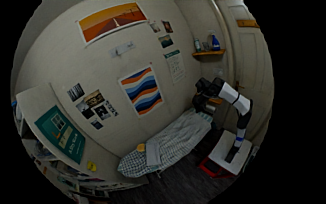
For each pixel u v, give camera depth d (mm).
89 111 507
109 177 318
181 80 767
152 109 699
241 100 137
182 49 694
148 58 591
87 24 360
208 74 803
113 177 348
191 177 453
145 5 461
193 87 877
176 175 605
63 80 388
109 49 477
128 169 445
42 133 116
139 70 584
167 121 827
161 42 595
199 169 506
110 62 500
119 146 678
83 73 445
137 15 467
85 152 355
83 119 499
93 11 339
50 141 141
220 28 347
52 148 127
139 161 505
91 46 424
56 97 368
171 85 728
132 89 593
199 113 681
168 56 645
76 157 243
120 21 439
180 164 759
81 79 447
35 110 127
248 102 106
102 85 513
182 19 621
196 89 916
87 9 310
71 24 302
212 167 313
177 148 492
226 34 321
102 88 518
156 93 680
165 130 721
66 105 425
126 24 457
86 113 500
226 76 551
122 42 496
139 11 461
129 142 709
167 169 771
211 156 262
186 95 851
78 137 394
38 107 160
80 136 422
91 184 276
